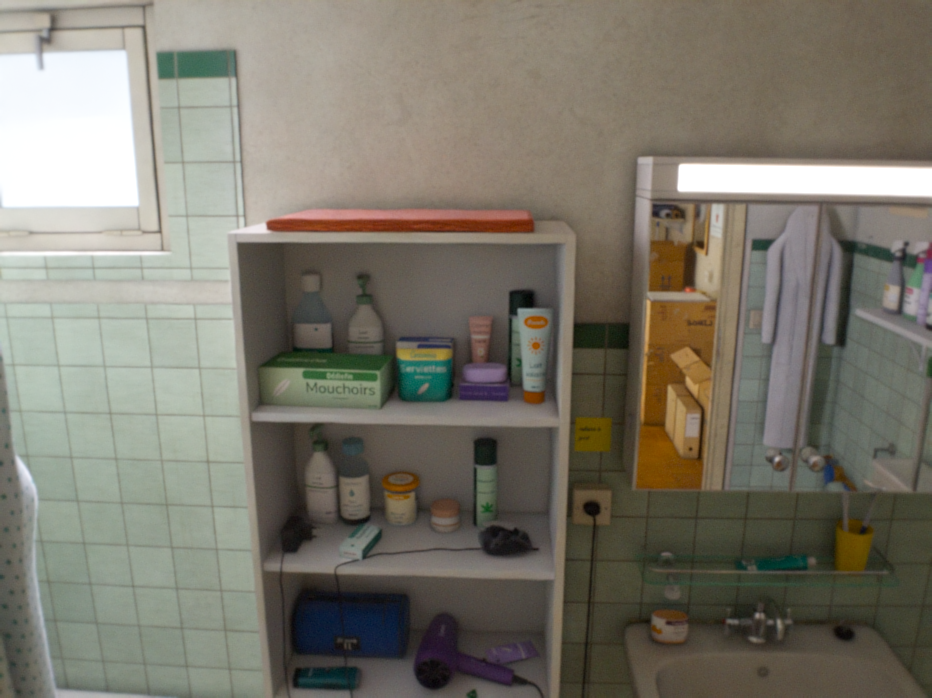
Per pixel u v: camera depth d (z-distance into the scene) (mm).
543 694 1489
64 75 1531
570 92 1443
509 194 1495
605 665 1734
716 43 1408
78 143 1563
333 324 1547
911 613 1667
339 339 1554
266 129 1486
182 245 1544
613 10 1403
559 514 1340
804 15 1388
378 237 1237
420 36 1431
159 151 1546
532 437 1584
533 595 1674
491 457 1507
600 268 1521
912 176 1298
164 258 1553
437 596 1686
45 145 1567
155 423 1642
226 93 1467
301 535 1472
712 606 1684
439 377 1383
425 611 1697
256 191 1517
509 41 1426
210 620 1756
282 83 1464
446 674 1508
